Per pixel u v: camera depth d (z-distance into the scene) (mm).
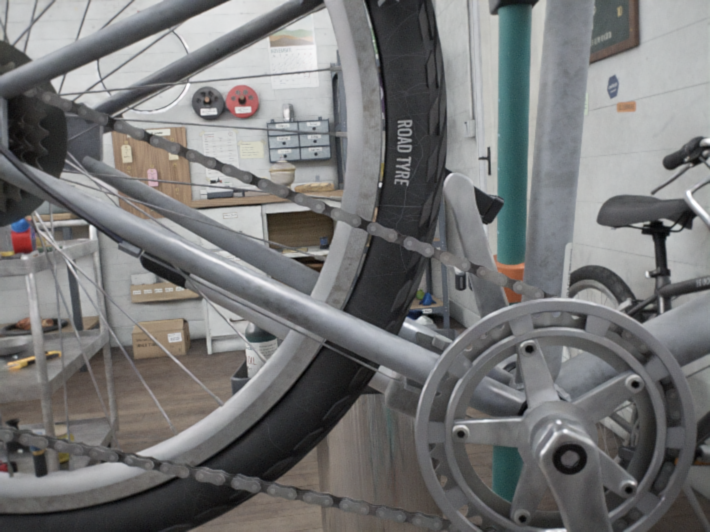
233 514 1933
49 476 509
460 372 427
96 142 545
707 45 1704
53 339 2290
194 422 2728
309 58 4158
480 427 434
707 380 1816
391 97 447
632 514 441
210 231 531
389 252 456
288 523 1860
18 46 3942
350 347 432
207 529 1857
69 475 507
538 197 457
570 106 442
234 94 4031
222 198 3892
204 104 4068
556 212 452
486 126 3451
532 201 462
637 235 2106
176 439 498
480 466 2139
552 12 442
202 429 492
